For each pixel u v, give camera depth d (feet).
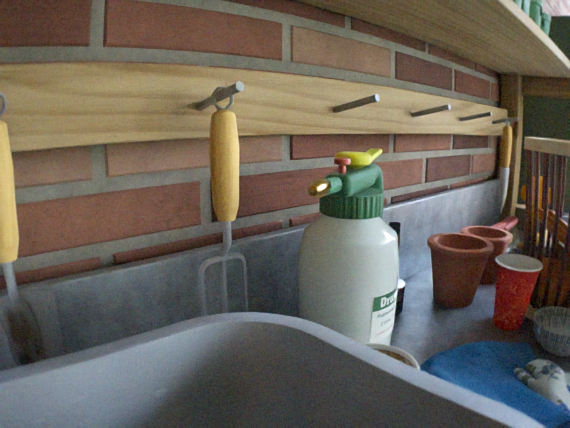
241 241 1.666
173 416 0.969
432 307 2.186
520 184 3.890
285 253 1.828
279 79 1.641
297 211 1.999
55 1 1.093
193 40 1.466
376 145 2.330
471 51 2.627
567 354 1.525
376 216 1.473
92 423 0.823
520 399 1.220
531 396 1.205
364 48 2.129
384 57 2.261
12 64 0.975
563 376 1.251
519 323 1.834
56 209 1.236
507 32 1.921
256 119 1.599
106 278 1.288
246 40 1.625
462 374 1.482
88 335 1.265
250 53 1.650
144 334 0.972
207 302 1.584
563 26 3.203
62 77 1.083
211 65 1.549
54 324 1.040
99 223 1.348
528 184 2.037
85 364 0.823
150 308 1.417
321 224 1.514
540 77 3.331
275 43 1.727
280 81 1.646
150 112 1.302
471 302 2.179
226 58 1.589
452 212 2.944
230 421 1.059
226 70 1.468
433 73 2.667
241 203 1.748
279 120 1.678
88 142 1.179
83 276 1.243
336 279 1.424
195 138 1.553
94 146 1.301
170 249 1.554
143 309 1.399
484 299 2.246
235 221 1.759
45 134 1.082
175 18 1.397
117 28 1.261
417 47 2.487
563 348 1.492
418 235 2.628
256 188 1.789
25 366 0.769
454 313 2.097
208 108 1.447
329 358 0.950
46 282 1.171
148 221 1.476
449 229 2.955
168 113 1.346
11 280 0.928
